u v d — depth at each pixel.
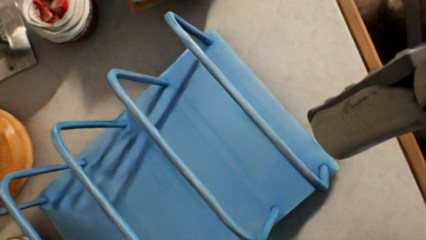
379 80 0.081
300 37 0.425
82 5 0.436
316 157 0.403
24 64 0.489
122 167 0.445
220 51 0.424
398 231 0.405
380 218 0.408
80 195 0.456
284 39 0.428
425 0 1.124
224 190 0.422
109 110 0.469
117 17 0.467
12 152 0.456
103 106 0.470
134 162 0.443
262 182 0.414
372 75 0.082
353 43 0.414
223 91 0.423
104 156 0.450
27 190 0.491
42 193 0.466
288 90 0.427
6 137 0.455
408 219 0.403
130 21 0.464
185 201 0.431
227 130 0.422
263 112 0.414
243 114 0.418
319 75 0.421
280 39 0.429
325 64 0.420
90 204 0.453
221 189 0.423
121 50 0.466
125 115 0.445
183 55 0.432
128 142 0.444
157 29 0.457
